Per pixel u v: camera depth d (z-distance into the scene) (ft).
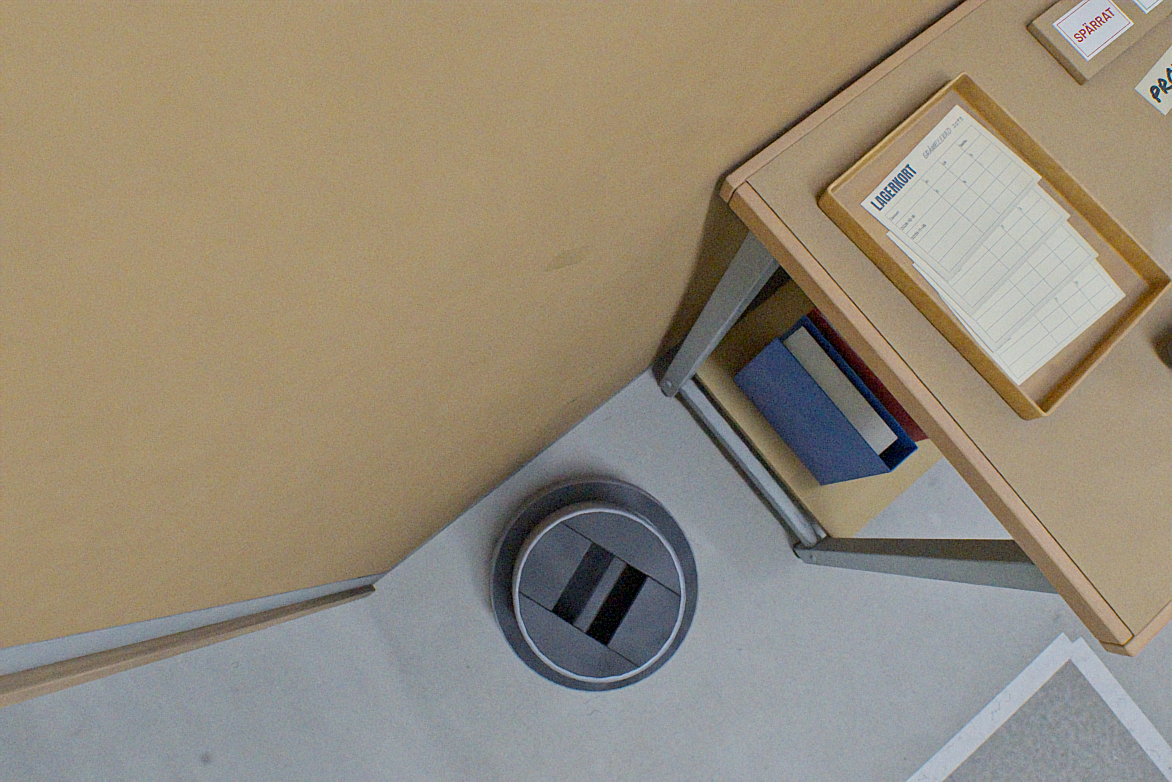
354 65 0.826
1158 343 2.147
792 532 5.111
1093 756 4.880
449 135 1.079
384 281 1.336
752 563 5.068
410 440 2.430
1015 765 4.862
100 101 0.641
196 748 4.766
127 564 1.625
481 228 1.427
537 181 1.419
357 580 4.293
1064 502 2.055
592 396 4.532
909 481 4.631
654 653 3.689
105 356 0.955
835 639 4.989
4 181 0.638
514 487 5.123
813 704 4.909
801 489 4.607
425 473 3.053
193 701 4.818
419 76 0.920
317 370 1.462
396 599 4.971
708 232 2.837
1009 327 2.121
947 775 4.840
